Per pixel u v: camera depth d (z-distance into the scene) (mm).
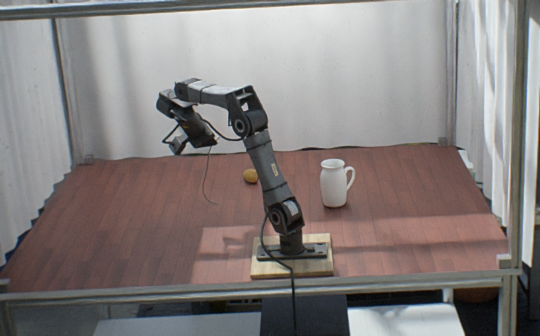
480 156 2597
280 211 2135
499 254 2154
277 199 2140
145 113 2944
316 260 2148
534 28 1934
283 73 2902
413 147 2953
